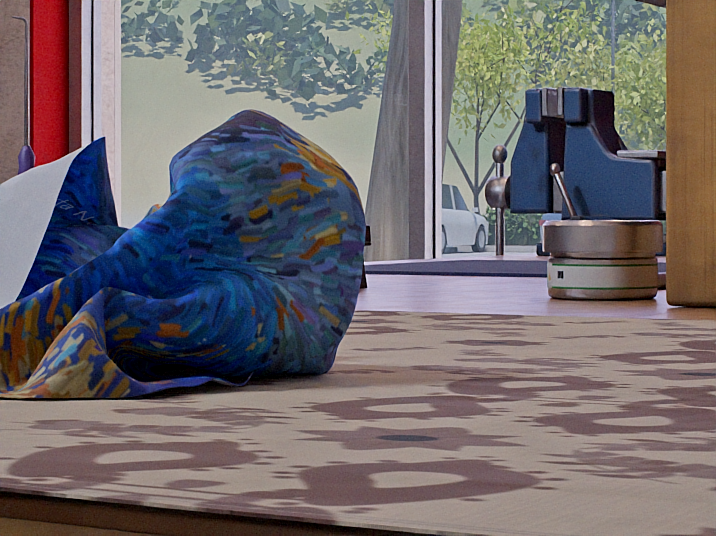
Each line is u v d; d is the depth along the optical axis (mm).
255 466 371
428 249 3175
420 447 401
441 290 1218
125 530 331
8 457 384
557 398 503
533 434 423
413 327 806
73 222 598
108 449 397
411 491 338
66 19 3536
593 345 698
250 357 544
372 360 631
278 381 555
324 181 559
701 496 331
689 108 993
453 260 1818
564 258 1086
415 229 3173
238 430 432
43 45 3480
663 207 2093
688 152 993
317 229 553
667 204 1000
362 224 559
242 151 551
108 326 522
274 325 539
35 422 447
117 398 505
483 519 307
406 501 327
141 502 327
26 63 1371
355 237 557
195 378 518
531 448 398
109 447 401
